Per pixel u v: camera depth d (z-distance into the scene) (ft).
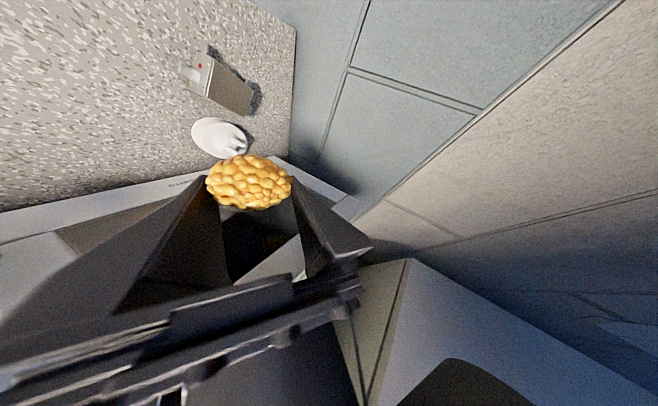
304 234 0.295
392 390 0.547
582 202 0.543
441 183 0.753
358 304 0.177
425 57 0.497
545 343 0.842
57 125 0.377
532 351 0.789
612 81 0.371
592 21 0.337
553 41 0.374
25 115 0.340
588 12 0.333
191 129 0.591
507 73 0.439
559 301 0.873
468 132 0.570
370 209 1.167
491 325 0.836
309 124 0.913
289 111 0.878
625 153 0.430
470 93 0.501
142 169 0.570
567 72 0.392
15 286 0.303
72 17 0.303
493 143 0.556
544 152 0.507
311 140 0.992
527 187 0.593
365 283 1.306
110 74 0.379
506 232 0.756
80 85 0.361
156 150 0.559
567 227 0.616
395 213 1.060
